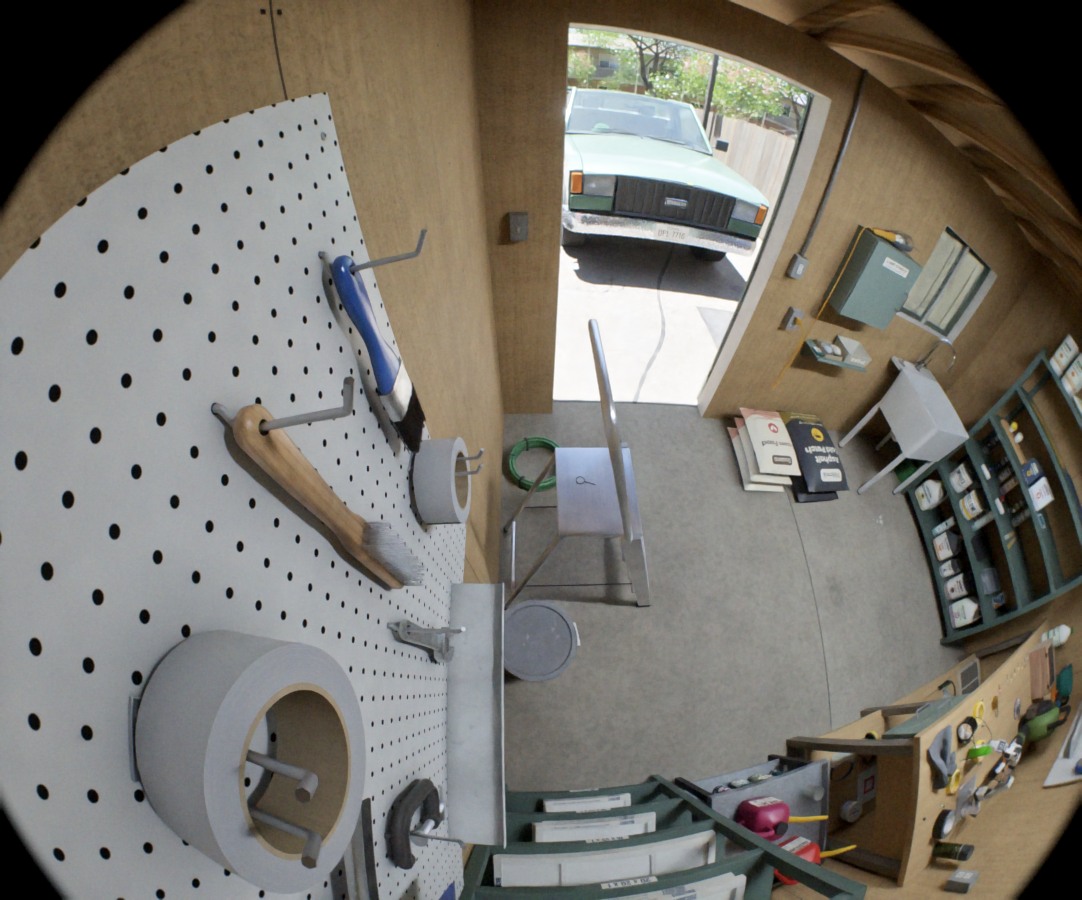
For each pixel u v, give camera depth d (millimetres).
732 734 1430
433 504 447
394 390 315
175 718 68
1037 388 708
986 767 426
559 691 1560
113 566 72
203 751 63
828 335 1547
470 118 679
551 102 742
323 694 135
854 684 1473
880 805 690
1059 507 618
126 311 64
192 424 116
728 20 315
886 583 1736
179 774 57
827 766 959
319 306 214
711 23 351
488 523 1452
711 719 1474
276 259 154
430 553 536
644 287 3028
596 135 2615
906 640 1546
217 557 135
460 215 740
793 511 1979
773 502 2005
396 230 383
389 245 371
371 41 147
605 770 1387
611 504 1111
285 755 139
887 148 516
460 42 401
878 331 1423
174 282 85
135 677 72
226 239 108
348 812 127
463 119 608
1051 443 600
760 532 1915
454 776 511
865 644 1573
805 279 1277
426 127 392
